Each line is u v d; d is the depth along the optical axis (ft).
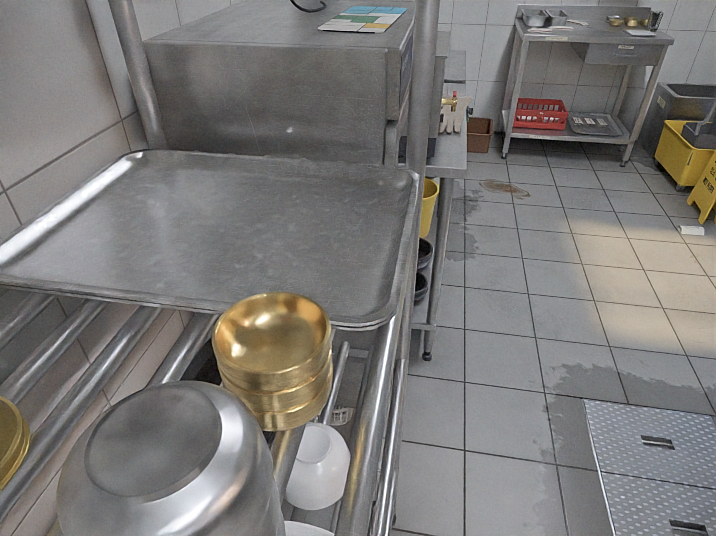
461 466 5.188
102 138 2.414
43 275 1.732
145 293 1.550
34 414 2.164
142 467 0.710
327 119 2.647
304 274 1.731
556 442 5.419
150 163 2.475
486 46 11.920
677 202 9.878
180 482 0.691
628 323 6.980
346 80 2.504
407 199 2.080
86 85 2.270
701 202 9.302
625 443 5.407
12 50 1.867
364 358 3.381
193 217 2.059
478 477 5.086
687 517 4.744
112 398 2.711
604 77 11.862
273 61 2.513
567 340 6.708
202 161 2.444
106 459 0.720
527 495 4.927
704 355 6.472
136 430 0.760
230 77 2.604
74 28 2.162
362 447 1.203
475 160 11.589
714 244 8.628
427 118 2.304
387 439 2.790
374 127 2.627
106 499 0.683
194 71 2.620
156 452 0.729
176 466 0.711
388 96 2.586
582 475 5.100
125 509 0.675
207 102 2.713
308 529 2.211
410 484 5.027
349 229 1.976
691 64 11.371
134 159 2.455
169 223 2.020
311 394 1.172
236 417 0.810
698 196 9.460
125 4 2.239
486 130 12.678
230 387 1.144
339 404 4.135
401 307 1.662
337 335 3.638
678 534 4.722
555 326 6.936
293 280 1.703
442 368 6.304
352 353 3.413
